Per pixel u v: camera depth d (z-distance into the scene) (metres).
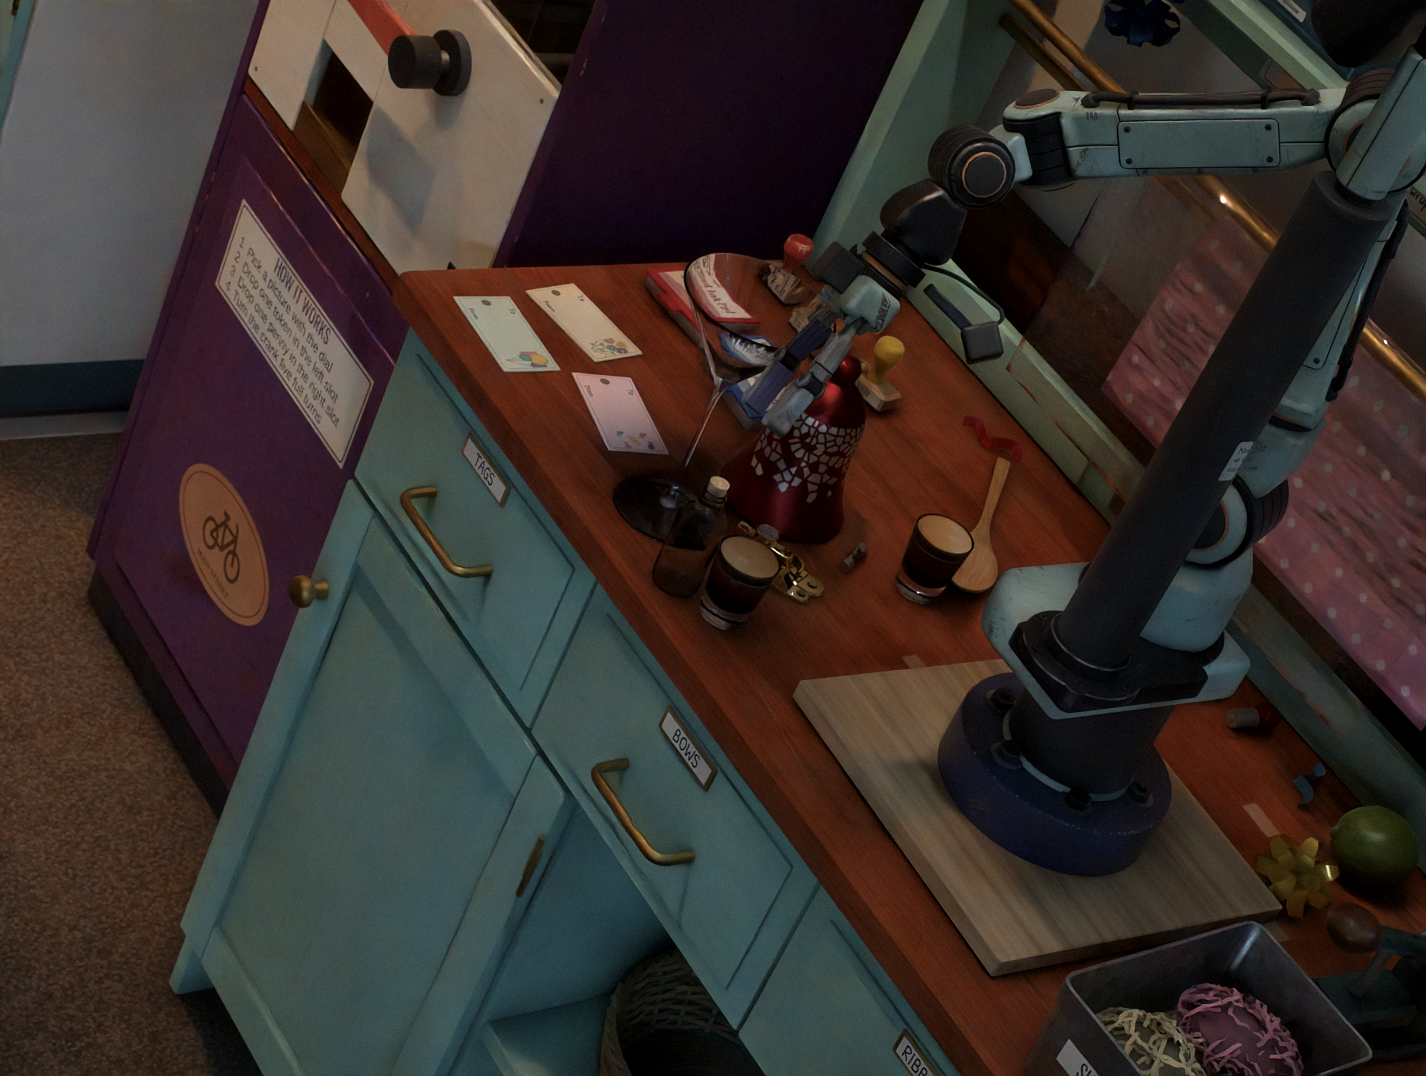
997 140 1.866
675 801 2.183
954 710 2.178
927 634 2.278
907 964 1.975
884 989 2.014
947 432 2.532
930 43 2.511
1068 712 1.919
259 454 2.936
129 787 3.114
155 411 3.115
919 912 2.010
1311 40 2.163
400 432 2.445
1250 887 2.142
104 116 3.264
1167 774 2.135
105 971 2.899
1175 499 1.844
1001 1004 1.966
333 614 2.565
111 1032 2.841
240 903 2.757
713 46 2.520
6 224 3.295
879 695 2.158
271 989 2.723
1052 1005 1.985
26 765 3.082
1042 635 1.947
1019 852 2.065
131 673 3.255
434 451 2.406
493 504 2.343
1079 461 2.530
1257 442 1.918
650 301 2.518
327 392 2.820
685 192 2.631
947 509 2.433
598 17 2.431
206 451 3.024
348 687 2.566
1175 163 1.854
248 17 3.277
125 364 3.586
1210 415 1.810
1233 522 1.935
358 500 2.513
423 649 2.450
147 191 3.373
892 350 2.487
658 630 2.168
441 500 2.404
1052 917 2.029
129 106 3.273
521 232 2.552
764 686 2.147
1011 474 2.516
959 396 2.589
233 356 2.962
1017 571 2.012
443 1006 2.471
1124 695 1.928
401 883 2.522
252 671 2.985
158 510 3.119
